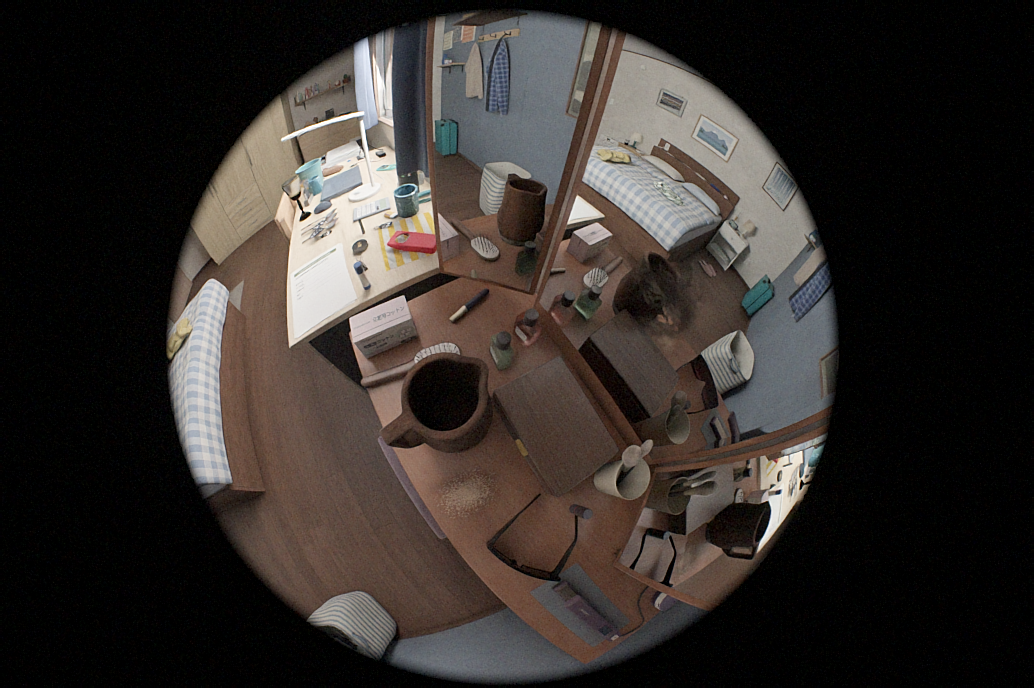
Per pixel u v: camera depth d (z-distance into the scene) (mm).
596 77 124
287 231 662
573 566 317
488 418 333
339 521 810
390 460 641
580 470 352
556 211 315
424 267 613
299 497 808
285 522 701
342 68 910
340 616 335
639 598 258
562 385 415
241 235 1537
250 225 1554
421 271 606
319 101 1176
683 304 216
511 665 253
